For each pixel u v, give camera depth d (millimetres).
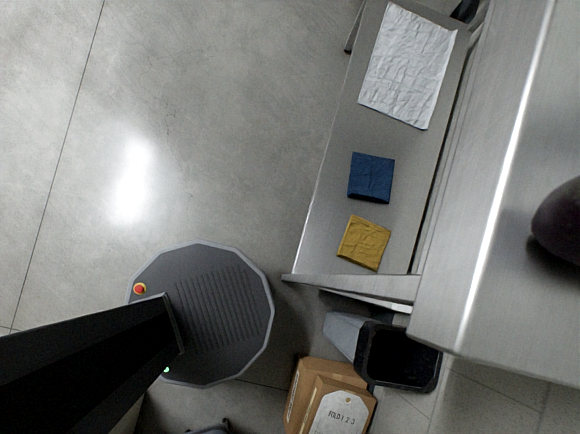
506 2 140
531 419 419
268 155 954
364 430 779
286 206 966
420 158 790
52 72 863
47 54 859
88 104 878
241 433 967
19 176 858
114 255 899
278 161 959
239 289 692
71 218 880
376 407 824
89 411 303
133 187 901
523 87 114
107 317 394
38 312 875
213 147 930
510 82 122
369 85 761
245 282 694
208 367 688
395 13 765
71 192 878
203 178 928
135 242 906
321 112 973
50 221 873
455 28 793
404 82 773
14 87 850
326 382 775
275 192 960
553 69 112
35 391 245
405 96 775
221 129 932
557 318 115
